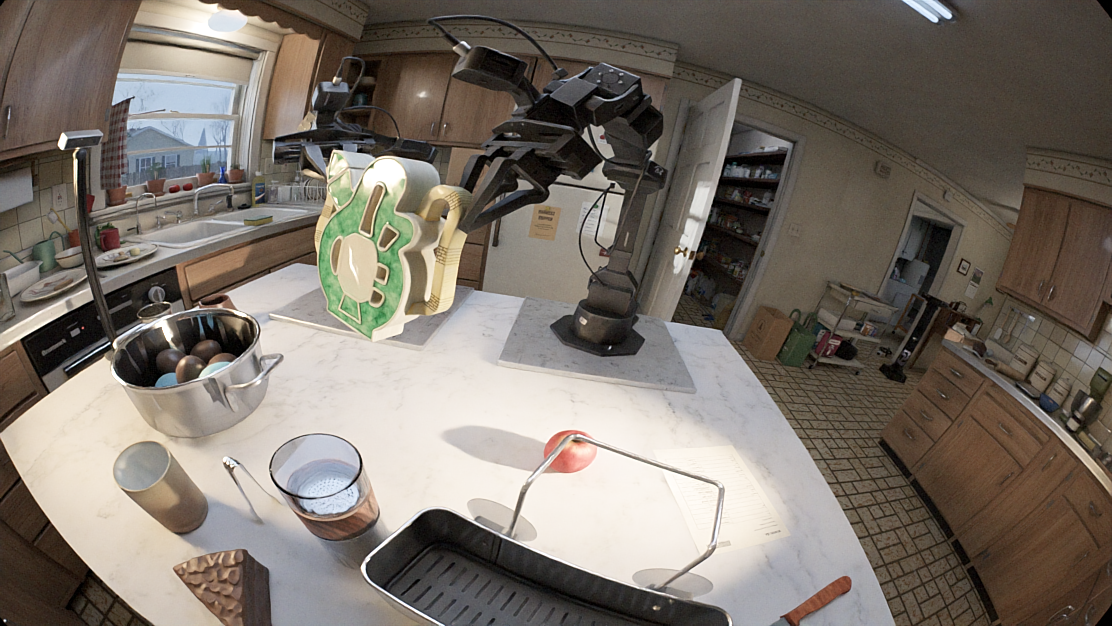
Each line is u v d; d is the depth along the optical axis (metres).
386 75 1.855
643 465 0.472
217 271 0.965
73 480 0.146
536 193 0.283
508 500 0.384
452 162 1.929
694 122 2.003
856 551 0.295
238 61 1.036
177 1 0.413
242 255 1.079
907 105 1.225
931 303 2.284
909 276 4.753
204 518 0.225
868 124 1.850
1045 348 0.782
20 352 0.220
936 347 2.879
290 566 0.223
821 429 1.806
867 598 0.212
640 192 0.632
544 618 0.226
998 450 0.740
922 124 1.343
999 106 0.593
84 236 0.270
